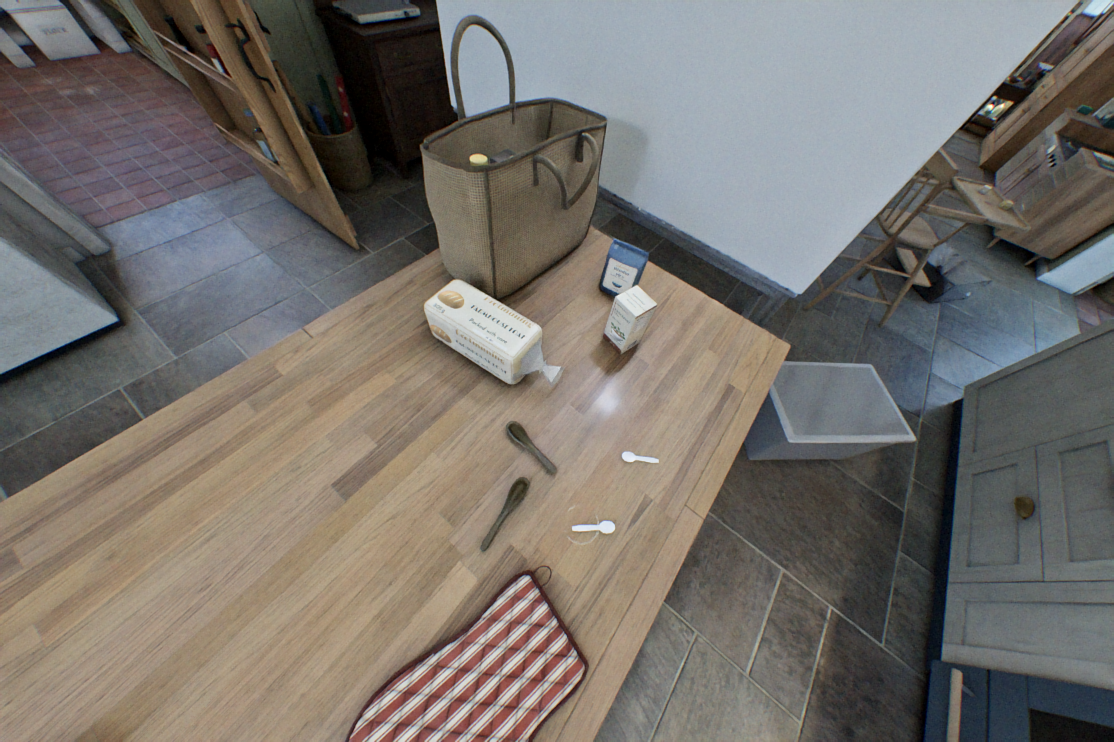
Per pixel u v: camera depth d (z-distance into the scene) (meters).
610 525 0.623
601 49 0.953
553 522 0.617
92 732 0.427
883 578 1.493
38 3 2.738
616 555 0.601
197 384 1.584
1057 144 2.991
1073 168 2.592
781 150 0.851
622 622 0.551
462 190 0.632
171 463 0.594
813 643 1.336
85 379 1.536
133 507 0.554
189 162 2.401
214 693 0.457
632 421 0.742
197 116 2.704
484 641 0.497
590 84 1.029
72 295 1.477
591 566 0.588
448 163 0.603
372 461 0.635
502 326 0.693
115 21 2.916
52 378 1.521
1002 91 4.281
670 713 1.179
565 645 0.507
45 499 0.547
